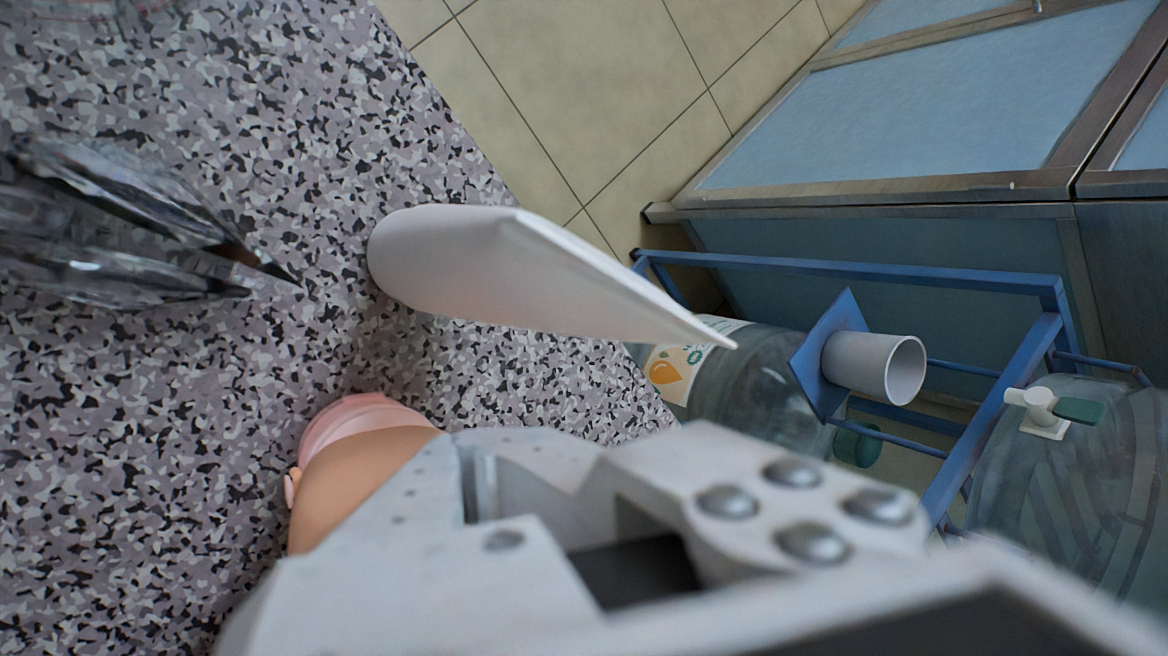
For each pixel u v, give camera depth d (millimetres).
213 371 197
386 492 98
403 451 172
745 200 1033
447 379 238
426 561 62
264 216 199
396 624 53
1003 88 857
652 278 1341
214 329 196
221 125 189
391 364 226
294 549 142
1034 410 573
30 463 177
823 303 1094
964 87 916
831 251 983
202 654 207
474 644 50
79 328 178
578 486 91
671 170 1328
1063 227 681
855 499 60
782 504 62
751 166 1121
